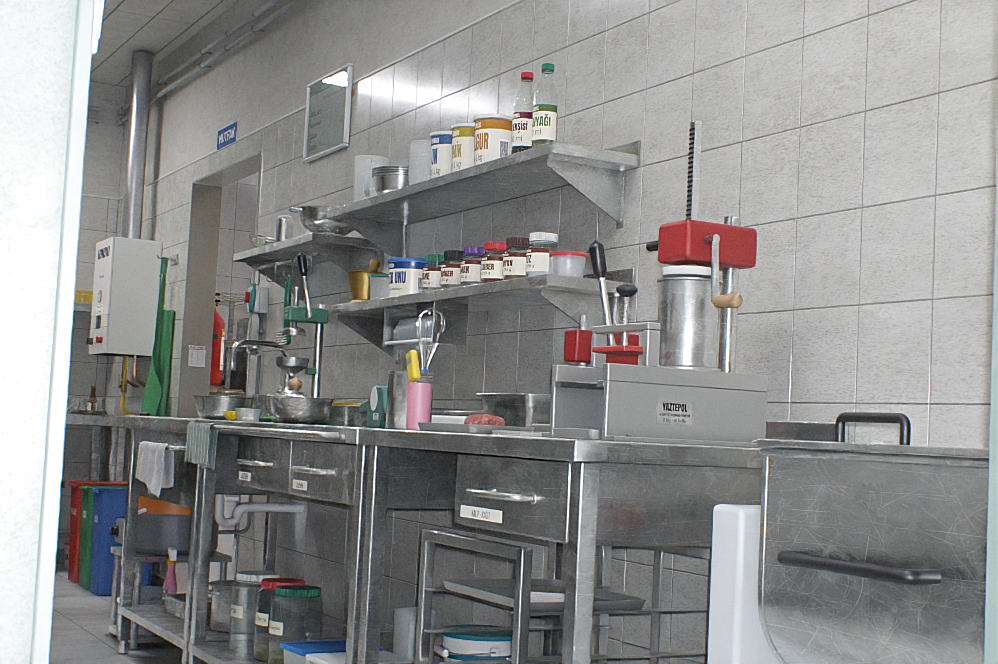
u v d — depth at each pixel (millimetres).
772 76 3162
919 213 2735
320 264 5526
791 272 3054
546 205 4007
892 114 2820
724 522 2426
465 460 2959
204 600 4524
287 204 5914
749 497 2790
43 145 961
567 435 2782
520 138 3777
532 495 2697
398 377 3348
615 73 3739
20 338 949
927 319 2696
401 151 4925
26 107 956
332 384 5322
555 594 2943
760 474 2806
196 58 7140
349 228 4981
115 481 7709
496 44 4354
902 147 2789
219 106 6883
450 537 3051
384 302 4310
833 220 2949
